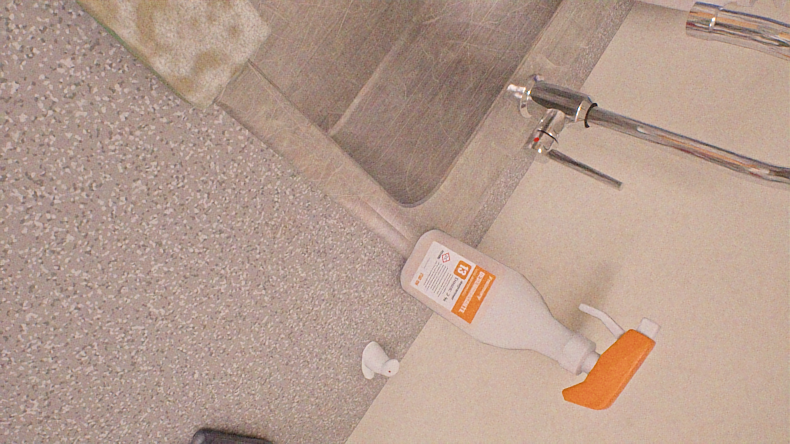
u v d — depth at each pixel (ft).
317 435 2.090
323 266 1.726
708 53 2.301
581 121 1.976
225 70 1.096
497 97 2.024
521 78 2.068
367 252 1.852
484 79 2.078
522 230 2.369
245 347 1.626
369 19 2.171
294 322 1.736
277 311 1.661
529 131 2.257
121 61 1.059
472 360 2.229
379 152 2.146
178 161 1.236
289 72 2.011
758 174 1.602
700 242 2.004
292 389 1.866
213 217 1.365
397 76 2.266
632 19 2.556
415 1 2.302
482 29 2.179
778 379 1.704
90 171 1.102
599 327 2.051
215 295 1.468
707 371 1.817
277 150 1.409
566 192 2.347
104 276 1.216
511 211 2.432
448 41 2.228
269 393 1.789
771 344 1.756
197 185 1.296
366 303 1.965
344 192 1.639
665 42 2.422
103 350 1.288
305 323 1.775
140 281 1.288
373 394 2.257
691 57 2.332
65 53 0.980
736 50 2.245
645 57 2.439
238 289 1.517
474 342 2.257
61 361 1.219
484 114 2.016
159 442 1.532
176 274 1.353
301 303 1.723
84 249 1.158
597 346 2.025
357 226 1.763
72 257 1.146
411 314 2.209
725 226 1.985
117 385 1.355
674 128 2.237
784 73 2.107
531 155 2.051
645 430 1.831
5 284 1.064
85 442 1.350
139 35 0.949
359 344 2.038
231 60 1.097
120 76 1.070
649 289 2.023
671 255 2.036
